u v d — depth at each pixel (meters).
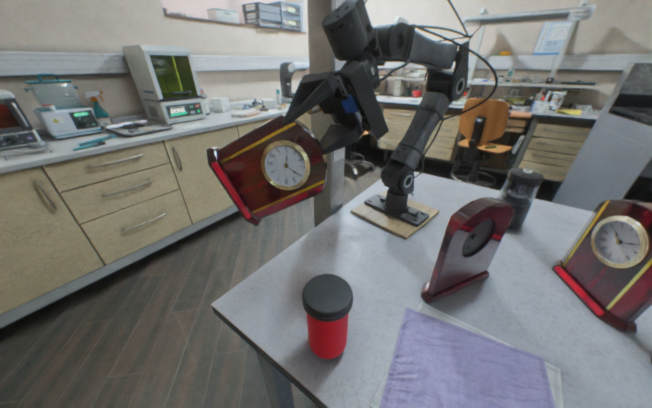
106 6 1.583
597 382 0.357
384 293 0.495
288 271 0.547
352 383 0.356
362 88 0.362
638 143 1.319
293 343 0.407
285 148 0.435
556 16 1.956
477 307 0.466
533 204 0.803
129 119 1.816
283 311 0.459
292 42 2.829
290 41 2.803
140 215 1.547
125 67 1.703
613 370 0.370
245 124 1.949
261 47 2.539
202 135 1.704
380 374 0.366
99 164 1.313
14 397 1.031
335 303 0.321
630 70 1.486
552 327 0.431
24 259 1.198
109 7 1.595
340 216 0.742
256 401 1.018
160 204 1.623
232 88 2.426
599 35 2.107
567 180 1.882
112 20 1.624
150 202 1.570
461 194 0.864
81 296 1.477
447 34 2.705
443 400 0.336
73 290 1.396
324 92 0.381
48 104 1.330
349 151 3.049
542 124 2.105
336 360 0.384
